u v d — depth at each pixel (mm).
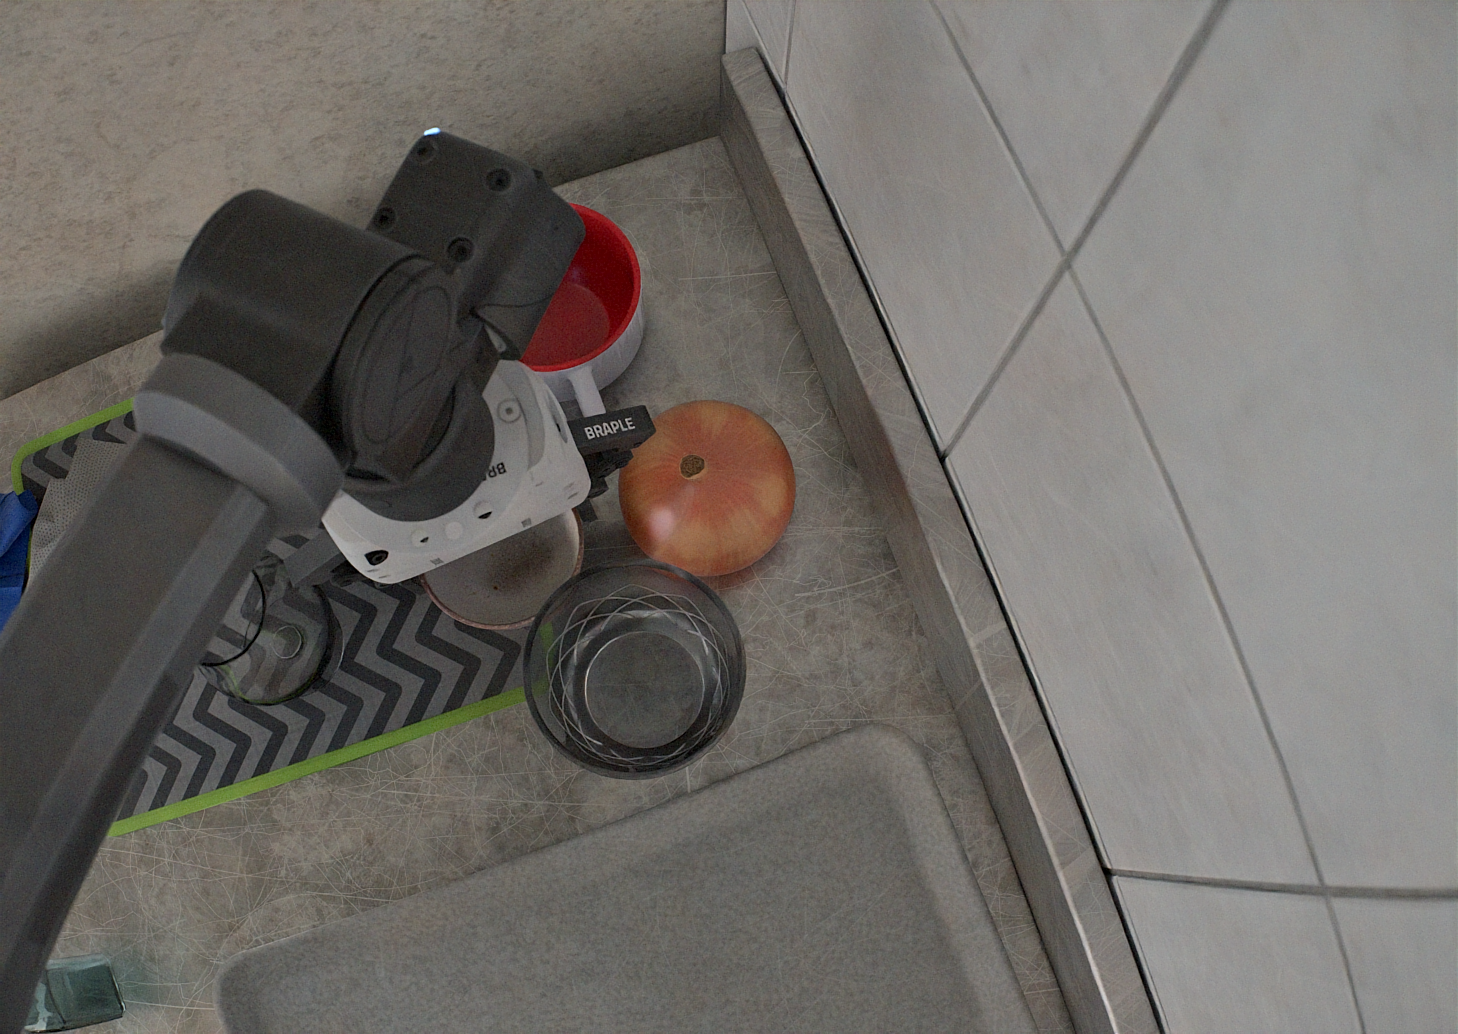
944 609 558
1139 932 494
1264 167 241
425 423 345
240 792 587
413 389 320
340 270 286
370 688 602
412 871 584
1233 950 393
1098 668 449
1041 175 353
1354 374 235
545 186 374
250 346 281
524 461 430
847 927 570
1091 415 380
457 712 600
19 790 230
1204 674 357
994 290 425
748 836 580
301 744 594
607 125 732
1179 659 373
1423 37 174
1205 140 260
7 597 603
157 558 260
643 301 617
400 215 349
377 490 365
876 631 618
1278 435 274
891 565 626
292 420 275
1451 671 228
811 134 582
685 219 672
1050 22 309
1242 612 321
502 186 352
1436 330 203
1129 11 268
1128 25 272
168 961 567
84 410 640
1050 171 346
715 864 576
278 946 549
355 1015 553
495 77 644
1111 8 276
